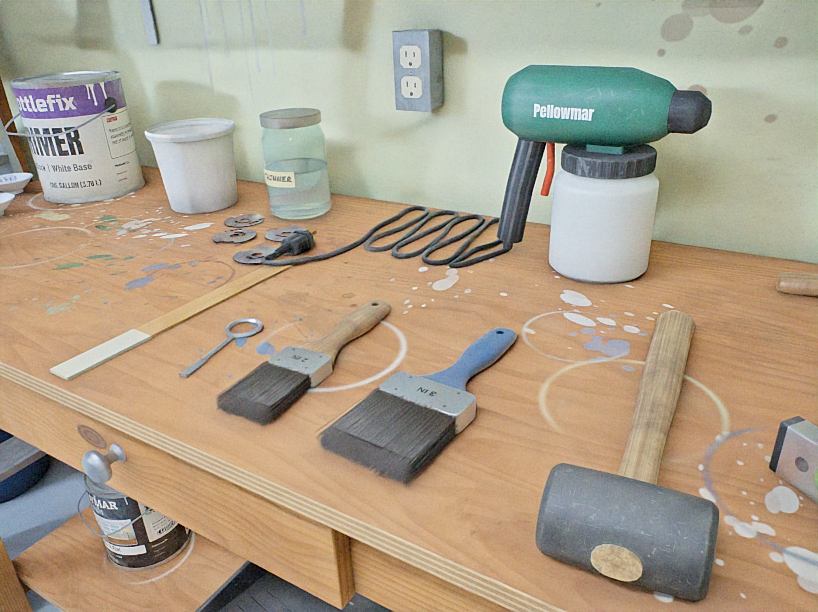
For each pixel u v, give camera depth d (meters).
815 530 0.397
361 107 1.008
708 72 0.742
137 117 1.297
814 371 0.553
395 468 0.442
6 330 0.686
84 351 0.638
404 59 0.886
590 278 0.720
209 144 0.976
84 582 1.262
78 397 0.567
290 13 1.007
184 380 0.582
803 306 0.658
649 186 0.684
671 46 0.751
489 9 0.844
